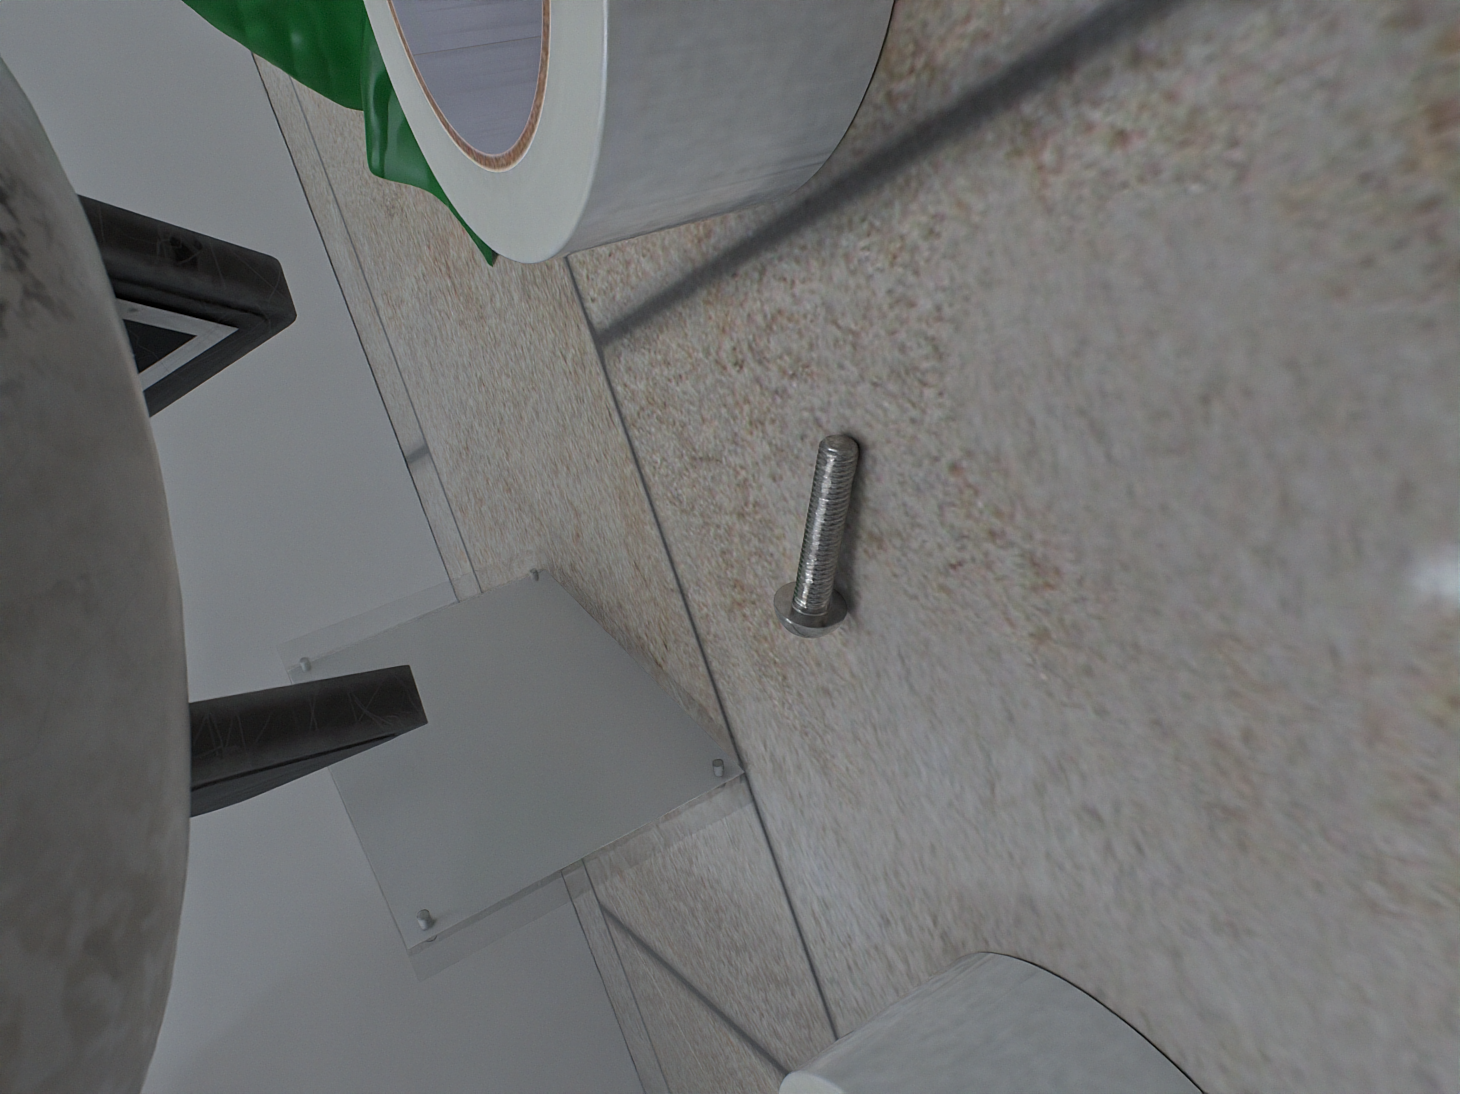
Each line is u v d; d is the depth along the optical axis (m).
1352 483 0.114
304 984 0.568
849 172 0.169
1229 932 0.155
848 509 0.206
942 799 0.214
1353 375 0.110
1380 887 0.130
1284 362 0.116
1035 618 0.169
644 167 0.148
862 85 0.156
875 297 0.175
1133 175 0.124
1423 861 0.123
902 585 0.199
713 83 0.140
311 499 0.575
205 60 0.556
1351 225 0.105
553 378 0.329
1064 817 0.180
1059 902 0.191
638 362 0.268
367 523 0.588
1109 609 0.153
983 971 0.210
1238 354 0.121
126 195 0.538
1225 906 0.154
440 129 0.192
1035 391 0.151
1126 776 0.163
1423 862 0.124
